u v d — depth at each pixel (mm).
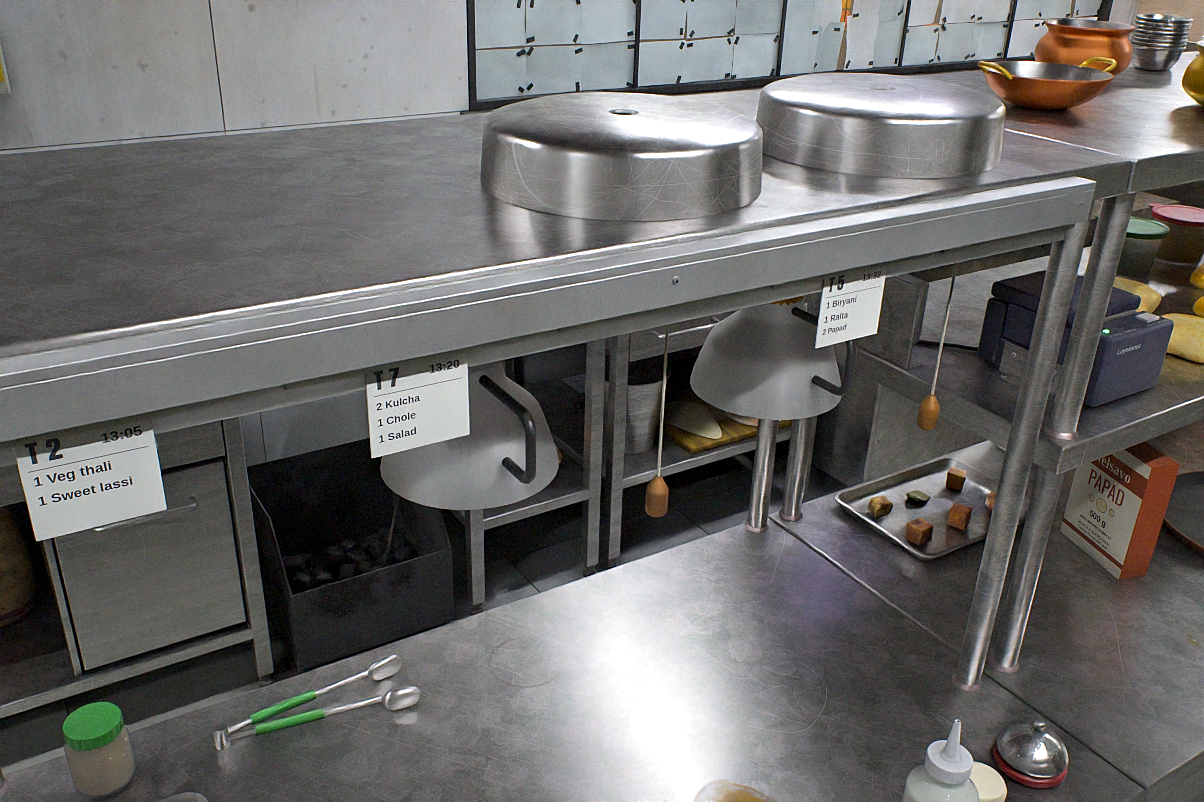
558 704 1364
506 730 1319
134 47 2545
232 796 1212
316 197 893
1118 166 1100
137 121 2611
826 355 1177
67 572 2233
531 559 3135
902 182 997
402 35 2878
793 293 911
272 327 650
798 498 1763
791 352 1155
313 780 1237
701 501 3459
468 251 774
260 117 2763
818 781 1258
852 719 1354
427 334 709
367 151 1049
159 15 2547
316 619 2600
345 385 716
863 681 1420
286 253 758
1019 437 1249
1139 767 1293
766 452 1679
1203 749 1323
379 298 698
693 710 1361
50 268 715
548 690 1387
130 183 915
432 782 1240
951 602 1584
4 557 2411
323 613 2604
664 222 855
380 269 733
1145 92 1510
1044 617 1557
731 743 1310
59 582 2242
